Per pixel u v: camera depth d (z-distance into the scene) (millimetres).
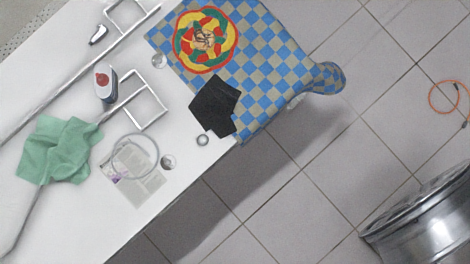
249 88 2968
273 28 2979
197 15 2975
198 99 2950
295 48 2972
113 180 2949
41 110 2952
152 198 2945
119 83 2972
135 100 2968
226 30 2979
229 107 2956
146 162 2953
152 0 2992
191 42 2964
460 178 3358
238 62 2974
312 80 2994
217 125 2950
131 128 2961
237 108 2963
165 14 2988
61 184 2949
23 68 2977
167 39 2981
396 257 3407
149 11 2989
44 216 2942
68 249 2934
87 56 2979
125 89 2971
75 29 2986
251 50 2977
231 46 2971
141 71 2975
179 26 2979
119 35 2984
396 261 3413
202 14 2975
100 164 2953
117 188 2947
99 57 2937
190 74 2972
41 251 2933
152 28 2984
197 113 2950
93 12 2990
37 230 2939
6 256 2933
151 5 2990
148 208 2942
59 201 2945
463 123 3800
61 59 2979
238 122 2956
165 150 2956
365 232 3484
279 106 2969
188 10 2987
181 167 2951
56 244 2935
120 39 2942
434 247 3312
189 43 2966
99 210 2942
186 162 2952
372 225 3617
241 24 2983
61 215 2942
